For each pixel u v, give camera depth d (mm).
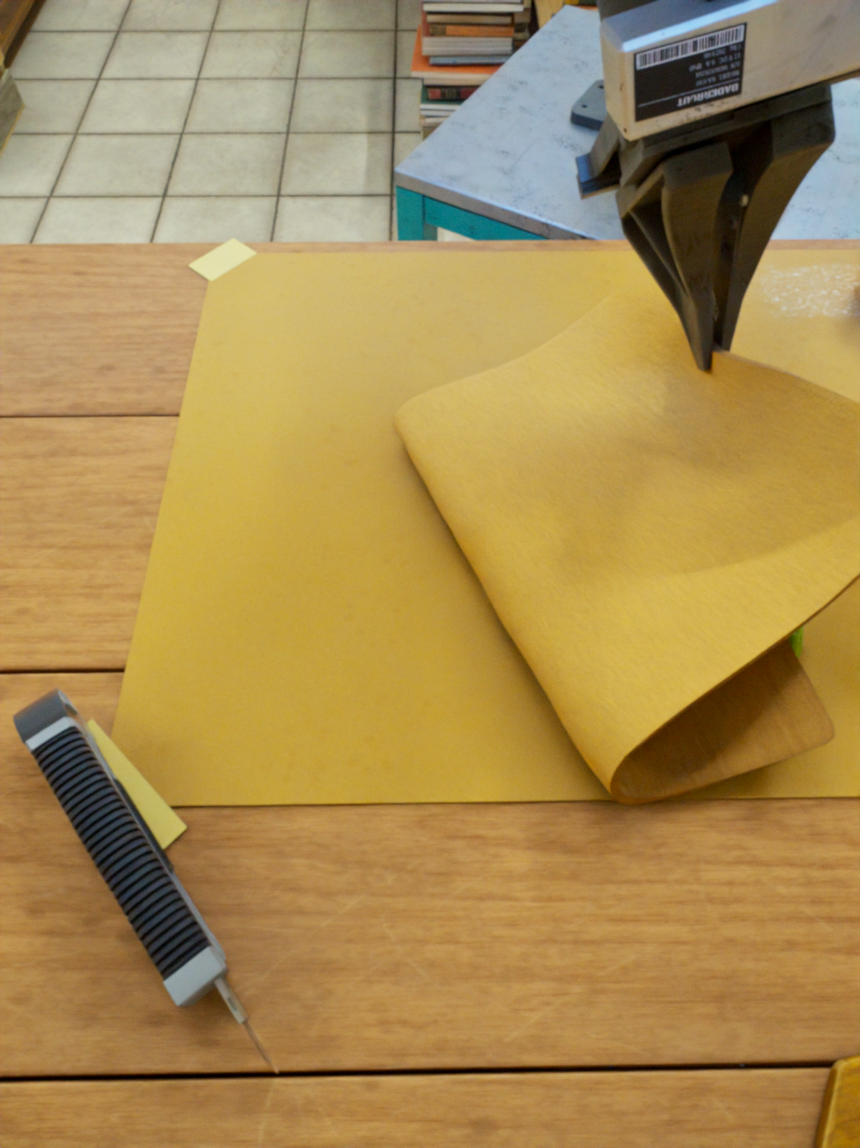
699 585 305
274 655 346
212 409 424
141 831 283
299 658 346
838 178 681
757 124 250
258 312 465
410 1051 269
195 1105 260
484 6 1527
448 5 1526
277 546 377
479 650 348
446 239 1827
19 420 421
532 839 306
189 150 2017
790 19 201
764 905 294
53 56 2269
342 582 366
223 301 470
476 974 281
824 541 297
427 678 341
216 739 326
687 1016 275
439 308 468
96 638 352
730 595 299
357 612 358
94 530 383
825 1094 260
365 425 418
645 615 300
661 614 299
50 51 2284
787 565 299
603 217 650
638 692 283
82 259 493
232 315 464
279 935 288
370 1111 260
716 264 327
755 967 283
